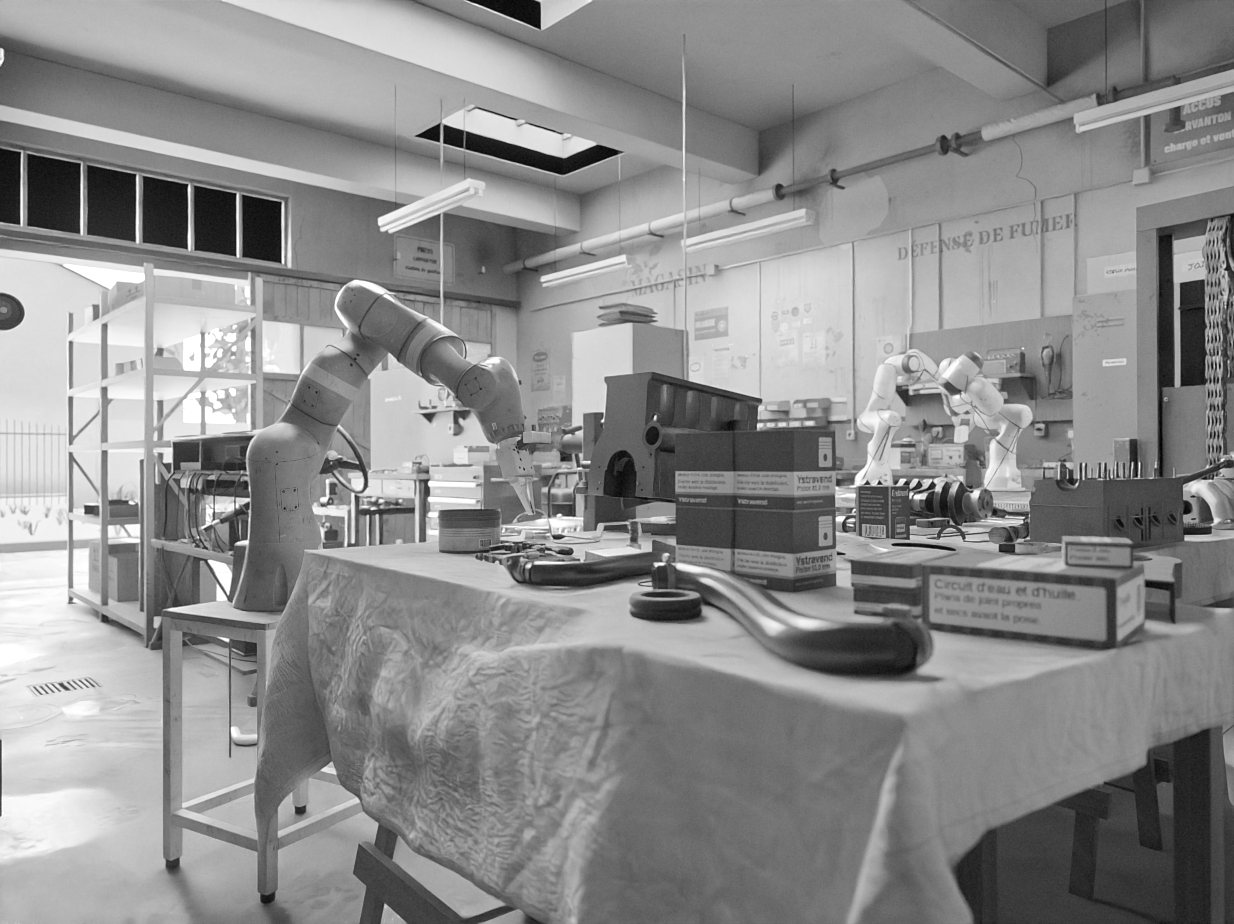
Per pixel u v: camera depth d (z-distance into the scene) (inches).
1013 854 85.53
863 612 40.94
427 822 48.47
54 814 96.21
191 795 101.54
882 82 254.92
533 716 38.88
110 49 232.66
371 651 58.19
